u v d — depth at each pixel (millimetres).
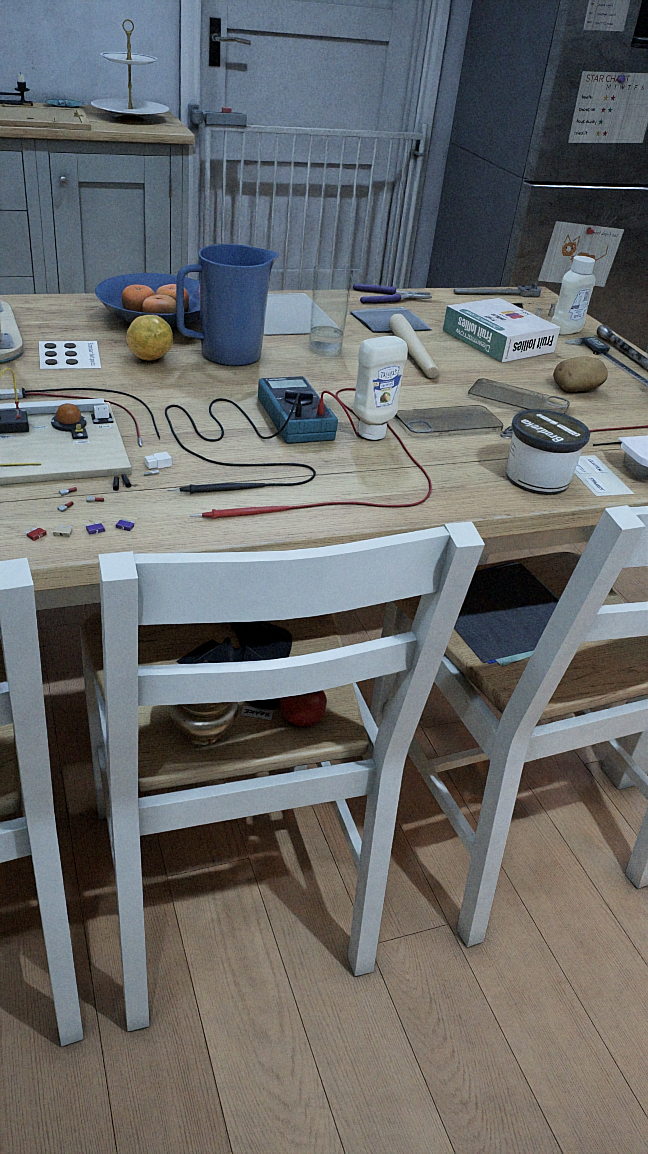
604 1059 1384
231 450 1282
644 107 3021
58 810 1661
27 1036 1327
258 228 3628
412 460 1312
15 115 2737
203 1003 1393
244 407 1399
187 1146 1229
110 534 1081
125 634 890
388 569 940
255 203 3566
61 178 2780
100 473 1183
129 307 1634
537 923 1567
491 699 1372
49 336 1550
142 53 3060
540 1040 1398
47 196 2821
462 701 1408
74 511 1114
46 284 2975
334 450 1313
